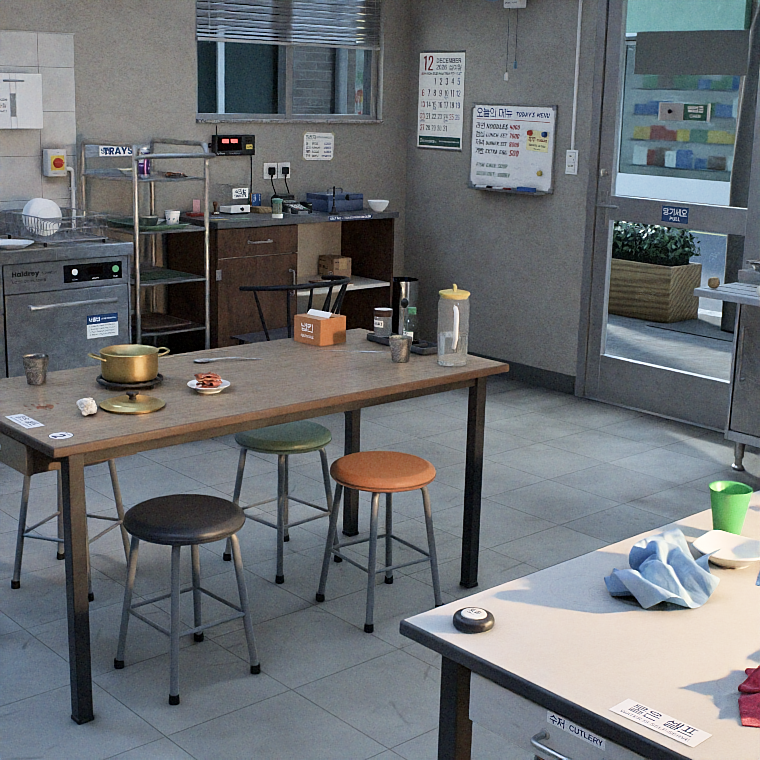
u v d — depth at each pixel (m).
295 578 4.044
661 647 1.871
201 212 6.304
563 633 1.914
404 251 7.541
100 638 3.559
